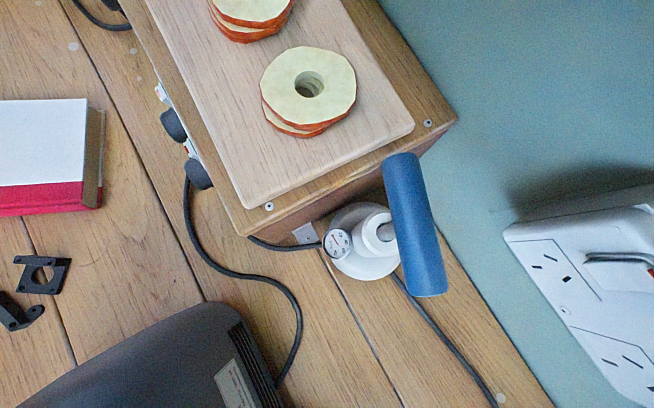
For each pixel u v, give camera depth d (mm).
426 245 133
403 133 191
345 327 307
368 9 222
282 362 299
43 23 375
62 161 311
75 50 368
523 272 234
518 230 167
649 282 112
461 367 301
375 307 311
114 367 168
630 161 130
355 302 312
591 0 116
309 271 318
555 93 142
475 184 233
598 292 140
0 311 295
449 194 277
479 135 201
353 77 174
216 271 317
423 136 202
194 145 198
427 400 294
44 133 317
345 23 203
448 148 241
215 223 327
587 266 129
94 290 311
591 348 163
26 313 302
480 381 292
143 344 192
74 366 297
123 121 351
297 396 293
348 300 313
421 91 208
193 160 254
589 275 139
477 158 215
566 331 226
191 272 317
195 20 201
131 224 326
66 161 311
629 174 133
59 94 356
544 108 151
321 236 326
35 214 327
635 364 144
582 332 163
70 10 379
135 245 321
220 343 228
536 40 139
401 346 304
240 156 182
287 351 301
